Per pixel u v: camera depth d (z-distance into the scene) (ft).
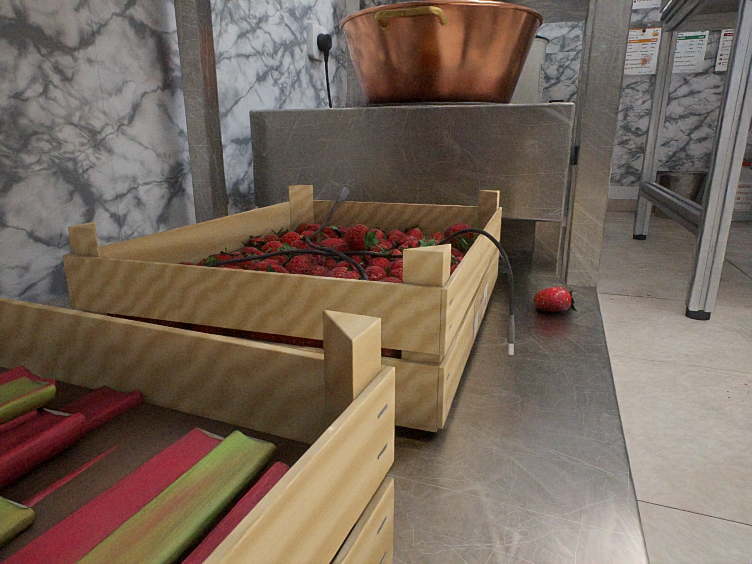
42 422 0.704
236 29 3.269
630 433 2.312
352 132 2.735
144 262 1.231
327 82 4.275
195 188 2.814
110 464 0.680
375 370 0.641
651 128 6.308
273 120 2.875
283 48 3.808
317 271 1.669
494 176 2.541
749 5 3.211
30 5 2.050
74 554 0.490
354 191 2.815
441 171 2.625
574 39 8.785
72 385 0.895
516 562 0.788
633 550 0.813
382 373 0.651
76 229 1.289
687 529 1.755
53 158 2.189
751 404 2.570
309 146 2.840
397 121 2.638
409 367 1.081
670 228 7.490
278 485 0.442
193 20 2.564
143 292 1.253
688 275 4.947
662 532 1.741
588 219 2.170
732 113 3.371
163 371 0.822
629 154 8.933
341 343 0.606
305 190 2.433
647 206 6.534
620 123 8.862
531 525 0.862
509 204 2.551
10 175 2.030
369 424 0.604
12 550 0.542
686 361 3.056
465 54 2.816
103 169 2.426
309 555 0.493
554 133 2.401
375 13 2.828
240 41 3.318
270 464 0.677
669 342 3.337
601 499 0.924
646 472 2.046
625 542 0.828
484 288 1.732
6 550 0.542
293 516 0.455
